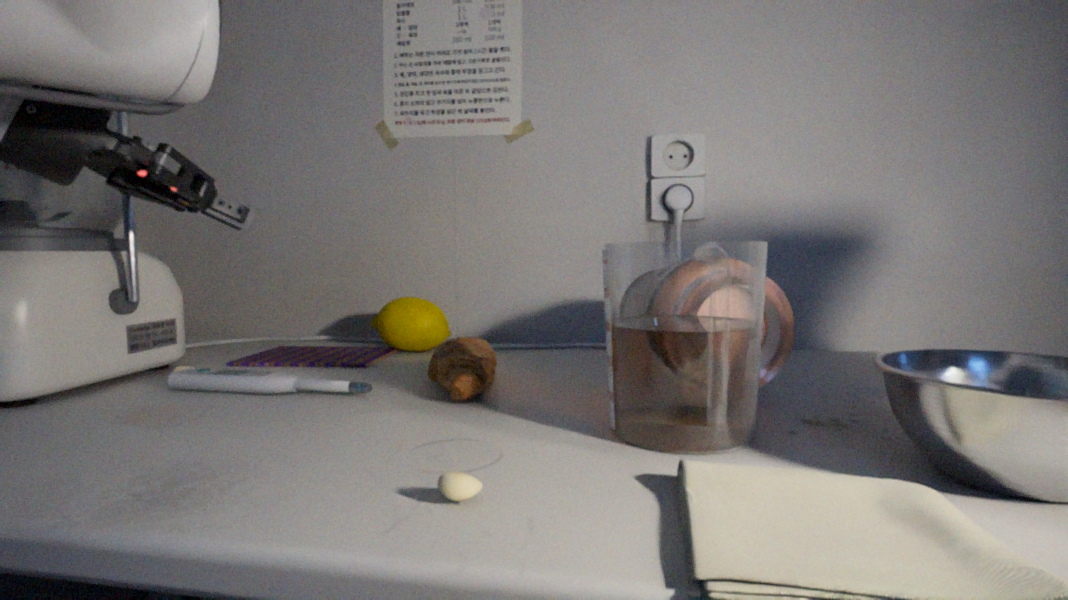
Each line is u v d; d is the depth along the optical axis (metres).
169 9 0.337
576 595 0.229
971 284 0.737
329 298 0.913
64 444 0.404
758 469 0.310
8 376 0.489
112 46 0.336
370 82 0.874
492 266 0.858
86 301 0.549
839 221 0.762
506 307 0.858
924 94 0.732
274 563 0.255
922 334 0.752
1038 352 0.728
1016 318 0.730
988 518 0.281
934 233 0.741
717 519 0.266
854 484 0.295
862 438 0.402
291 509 0.298
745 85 0.772
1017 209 0.721
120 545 0.271
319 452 0.383
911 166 0.741
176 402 0.518
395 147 0.873
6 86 0.337
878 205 0.751
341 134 0.889
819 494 0.290
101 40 0.330
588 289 0.832
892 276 0.754
